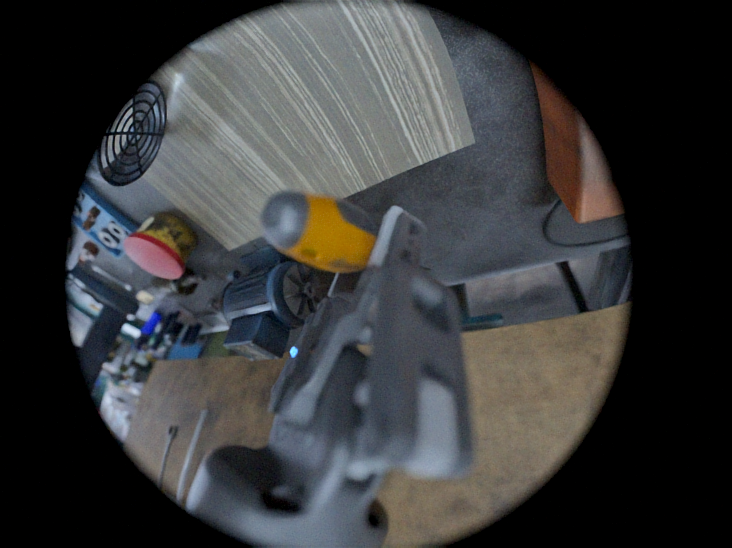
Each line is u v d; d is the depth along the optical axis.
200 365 0.812
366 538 0.061
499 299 1.890
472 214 0.347
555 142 0.209
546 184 0.290
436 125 0.259
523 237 0.364
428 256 0.428
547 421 0.286
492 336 0.393
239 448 0.097
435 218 0.362
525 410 0.309
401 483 0.334
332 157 0.307
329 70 0.230
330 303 0.146
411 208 0.354
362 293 0.095
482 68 0.207
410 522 0.295
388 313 0.069
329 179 0.333
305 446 0.076
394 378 0.052
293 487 0.067
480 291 1.842
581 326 0.325
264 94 0.254
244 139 0.300
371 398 0.056
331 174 0.327
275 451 0.097
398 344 0.057
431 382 0.056
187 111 0.273
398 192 0.337
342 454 0.062
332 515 0.059
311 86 0.244
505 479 0.272
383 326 0.068
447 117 0.251
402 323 0.062
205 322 0.774
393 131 0.272
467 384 0.062
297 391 0.082
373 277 0.094
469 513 0.268
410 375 0.054
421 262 0.442
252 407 0.576
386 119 0.263
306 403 0.082
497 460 0.292
